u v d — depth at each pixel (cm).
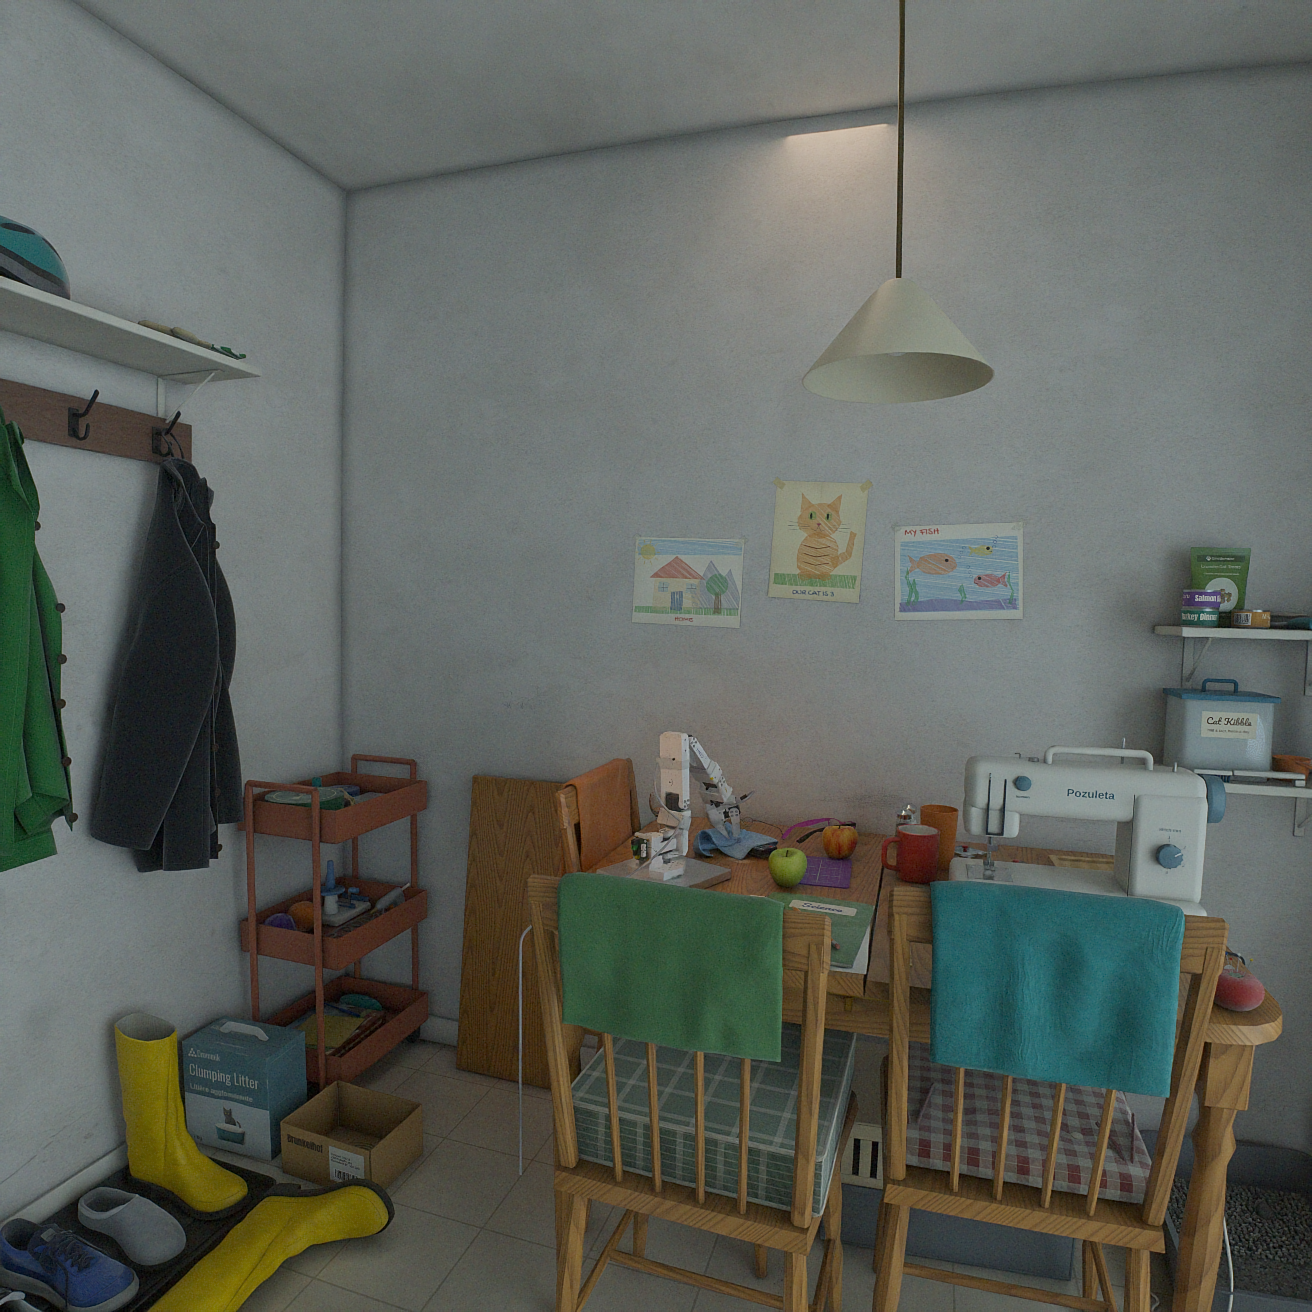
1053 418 178.8
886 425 189.5
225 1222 159.1
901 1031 109.7
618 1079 125.3
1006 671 184.5
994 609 184.5
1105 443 175.9
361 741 237.6
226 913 199.8
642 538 208.6
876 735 193.9
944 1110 125.6
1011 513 182.5
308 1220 152.5
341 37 163.7
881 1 151.3
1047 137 175.6
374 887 233.3
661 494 206.6
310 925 212.7
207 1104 182.7
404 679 232.0
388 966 239.1
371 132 199.4
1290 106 161.0
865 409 190.7
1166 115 168.3
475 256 218.7
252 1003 199.4
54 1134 156.9
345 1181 159.4
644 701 210.8
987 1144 116.4
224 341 192.3
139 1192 164.5
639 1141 116.0
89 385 160.3
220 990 198.3
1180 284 169.6
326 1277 147.6
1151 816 123.1
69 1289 134.2
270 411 207.7
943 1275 130.3
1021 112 176.9
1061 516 179.4
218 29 160.0
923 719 190.5
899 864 158.0
